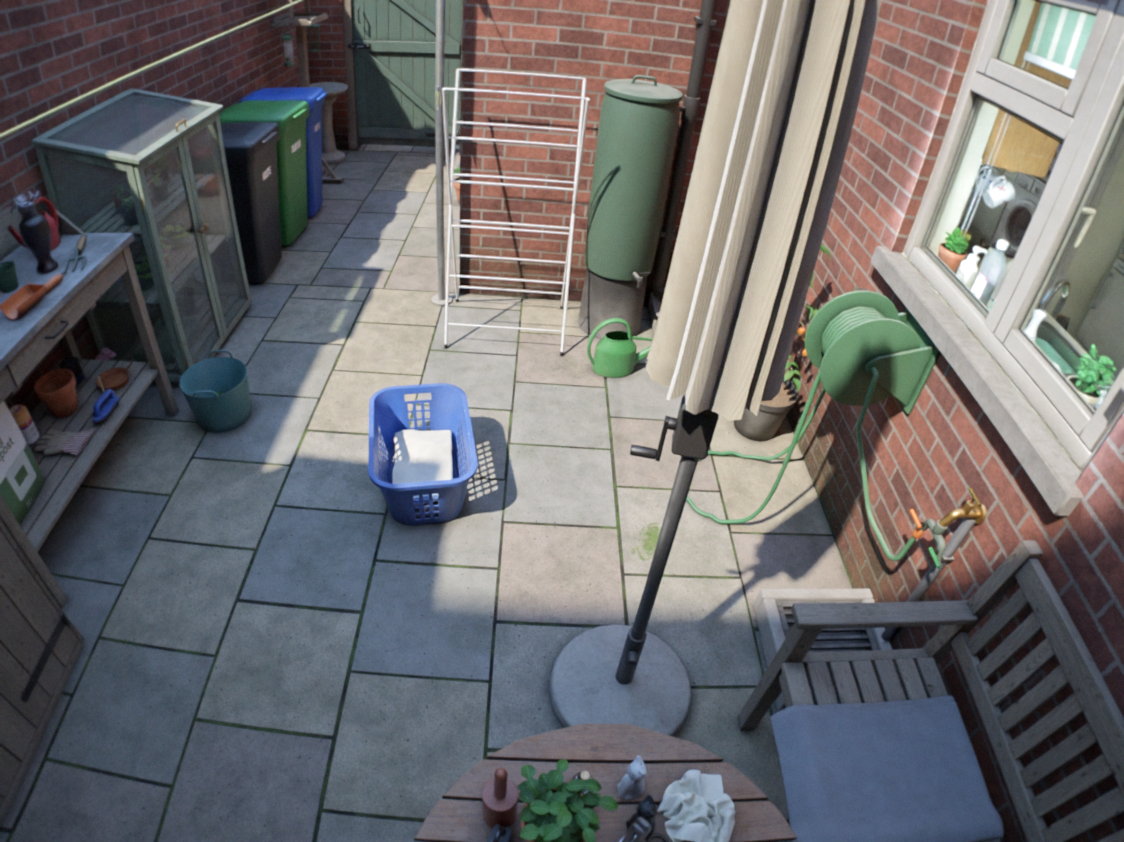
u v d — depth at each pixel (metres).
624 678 1.913
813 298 2.959
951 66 1.858
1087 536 1.299
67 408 2.299
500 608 2.214
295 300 3.617
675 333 1.158
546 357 3.393
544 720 1.915
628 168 2.956
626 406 3.140
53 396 2.215
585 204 3.488
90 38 2.382
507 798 0.976
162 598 2.067
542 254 3.675
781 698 1.968
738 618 2.265
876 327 1.936
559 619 2.203
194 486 2.478
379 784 1.705
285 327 3.399
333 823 1.600
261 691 1.871
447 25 5.078
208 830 1.519
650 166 2.955
